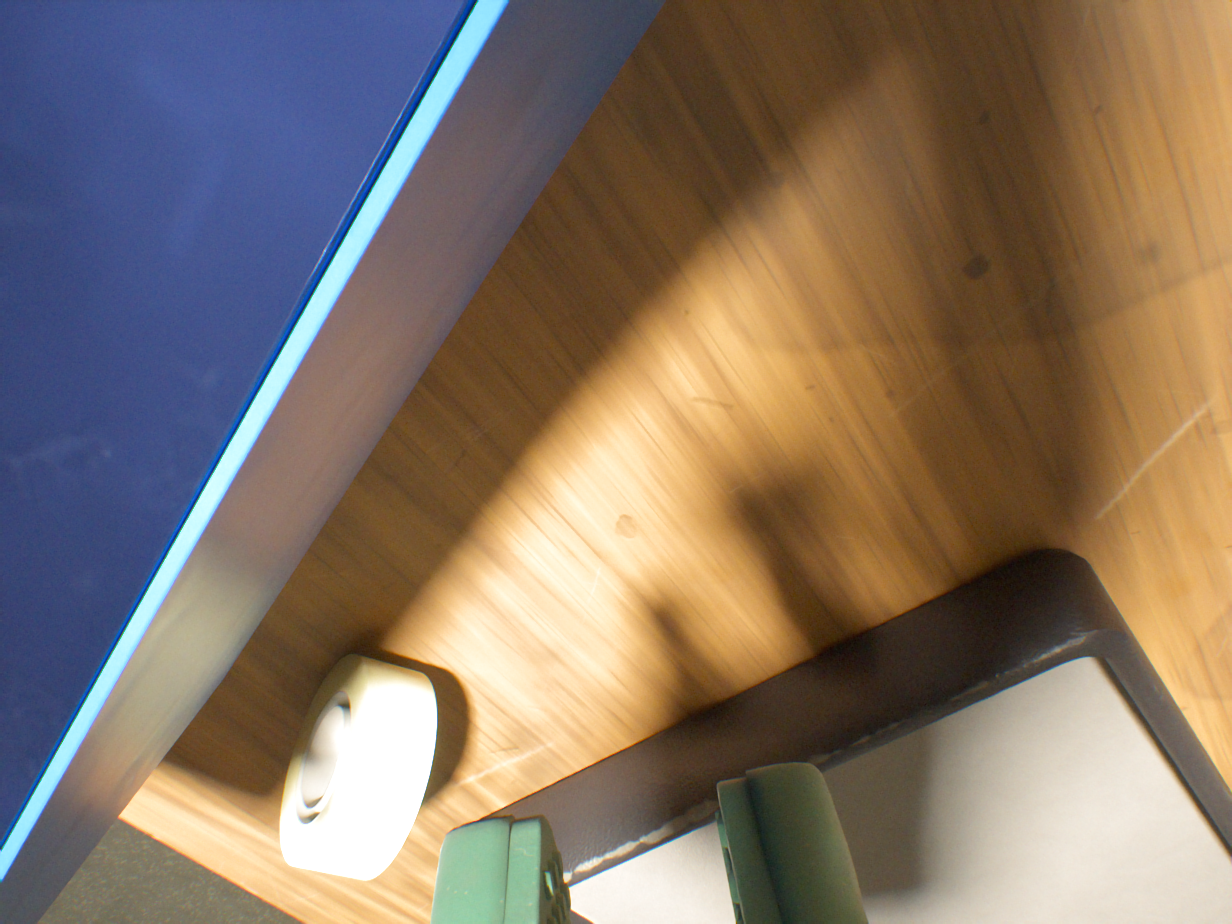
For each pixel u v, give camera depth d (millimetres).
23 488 91
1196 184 267
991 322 286
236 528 108
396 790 302
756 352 284
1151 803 427
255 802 378
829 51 237
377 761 300
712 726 363
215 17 70
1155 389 306
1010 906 466
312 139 73
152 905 2014
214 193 76
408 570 318
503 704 360
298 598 320
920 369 293
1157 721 342
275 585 224
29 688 102
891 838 422
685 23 230
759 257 267
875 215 263
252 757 363
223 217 76
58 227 79
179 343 82
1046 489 326
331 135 72
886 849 427
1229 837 394
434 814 394
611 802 368
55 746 105
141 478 88
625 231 258
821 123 247
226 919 2069
